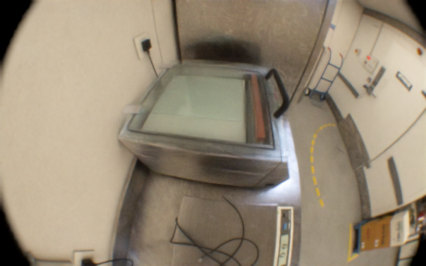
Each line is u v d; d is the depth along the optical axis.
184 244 0.266
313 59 0.534
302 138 1.727
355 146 1.397
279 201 0.443
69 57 0.110
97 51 0.182
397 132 0.548
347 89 1.637
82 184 0.187
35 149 0.062
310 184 1.320
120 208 0.310
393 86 0.538
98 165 0.252
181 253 0.258
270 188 0.476
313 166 1.462
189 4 0.404
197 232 0.301
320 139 1.728
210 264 0.244
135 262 0.264
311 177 1.373
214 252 0.267
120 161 0.351
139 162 0.437
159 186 0.465
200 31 0.528
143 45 0.334
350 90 1.540
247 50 0.590
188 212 0.334
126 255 0.267
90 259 0.113
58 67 0.091
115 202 0.308
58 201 0.101
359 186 1.178
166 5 0.375
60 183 0.119
